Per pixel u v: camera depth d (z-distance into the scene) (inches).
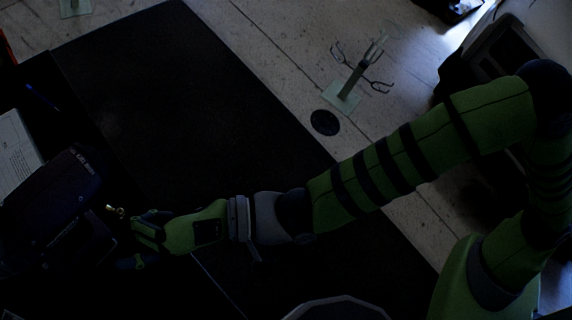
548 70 16.36
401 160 18.93
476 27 75.13
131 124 75.45
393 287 75.23
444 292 31.14
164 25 90.46
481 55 72.90
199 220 21.09
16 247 13.20
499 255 29.51
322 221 21.14
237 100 85.96
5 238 13.05
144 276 23.78
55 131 26.39
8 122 24.75
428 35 122.99
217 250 68.83
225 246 69.65
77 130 27.03
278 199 23.37
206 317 23.72
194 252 67.37
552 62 16.74
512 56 69.80
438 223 86.60
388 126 96.21
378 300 72.94
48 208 14.35
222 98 85.04
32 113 26.39
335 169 21.08
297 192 22.41
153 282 23.78
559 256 94.78
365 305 60.80
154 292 23.48
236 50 93.33
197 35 91.85
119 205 25.50
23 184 14.73
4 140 24.03
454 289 30.50
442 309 29.92
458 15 127.61
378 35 113.52
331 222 21.15
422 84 108.75
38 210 14.08
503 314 30.61
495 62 71.05
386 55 109.87
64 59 77.57
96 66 79.27
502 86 17.34
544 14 67.21
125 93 78.36
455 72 73.99
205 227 21.11
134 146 73.45
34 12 81.23
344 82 98.90
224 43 93.18
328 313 58.41
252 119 84.71
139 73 81.76
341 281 72.80
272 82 91.70
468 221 89.73
